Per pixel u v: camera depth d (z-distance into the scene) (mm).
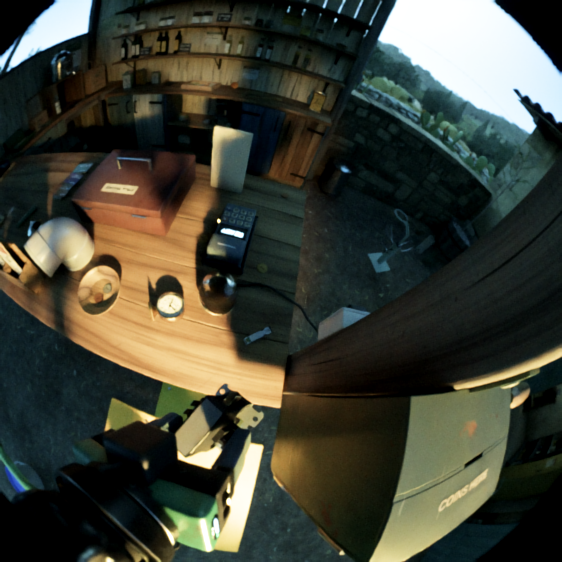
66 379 859
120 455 52
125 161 476
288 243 581
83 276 395
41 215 417
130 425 73
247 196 630
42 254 267
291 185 2141
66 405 775
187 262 485
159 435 72
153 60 1175
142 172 468
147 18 703
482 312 88
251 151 1793
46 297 337
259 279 510
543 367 537
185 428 121
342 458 117
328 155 2093
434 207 2297
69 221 333
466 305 103
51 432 613
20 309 882
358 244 1980
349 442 119
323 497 109
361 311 295
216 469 81
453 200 2117
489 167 2836
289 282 526
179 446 114
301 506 127
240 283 487
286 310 490
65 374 871
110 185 426
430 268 2151
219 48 1159
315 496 118
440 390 104
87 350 1007
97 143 1536
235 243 467
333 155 2080
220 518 53
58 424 676
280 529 726
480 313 90
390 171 2076
